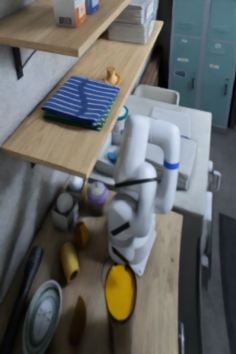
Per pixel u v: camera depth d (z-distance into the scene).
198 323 1.332
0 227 0.872
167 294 0.939
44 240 1.055
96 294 0.939
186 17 2.344
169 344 0.882
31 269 0.960
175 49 2.482
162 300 0.930
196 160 1.368
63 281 0.964
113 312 0.798
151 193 0.794
